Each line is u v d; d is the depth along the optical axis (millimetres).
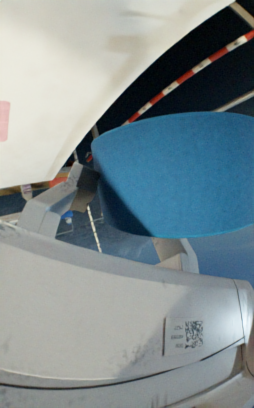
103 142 73
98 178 82
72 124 536
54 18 159
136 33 236
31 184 1644
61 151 714
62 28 186
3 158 568
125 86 414
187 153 55
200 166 55
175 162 57
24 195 1471
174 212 62
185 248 84
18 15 125
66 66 285
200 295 62
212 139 52
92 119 545
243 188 57
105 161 76
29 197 1504
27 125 445
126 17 192
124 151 65
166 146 56
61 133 569
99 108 492
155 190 63
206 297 63
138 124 58
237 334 60
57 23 171
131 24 211
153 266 60
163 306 51
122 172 69
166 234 66
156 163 60
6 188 1450
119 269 52
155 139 57
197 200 59
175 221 63
